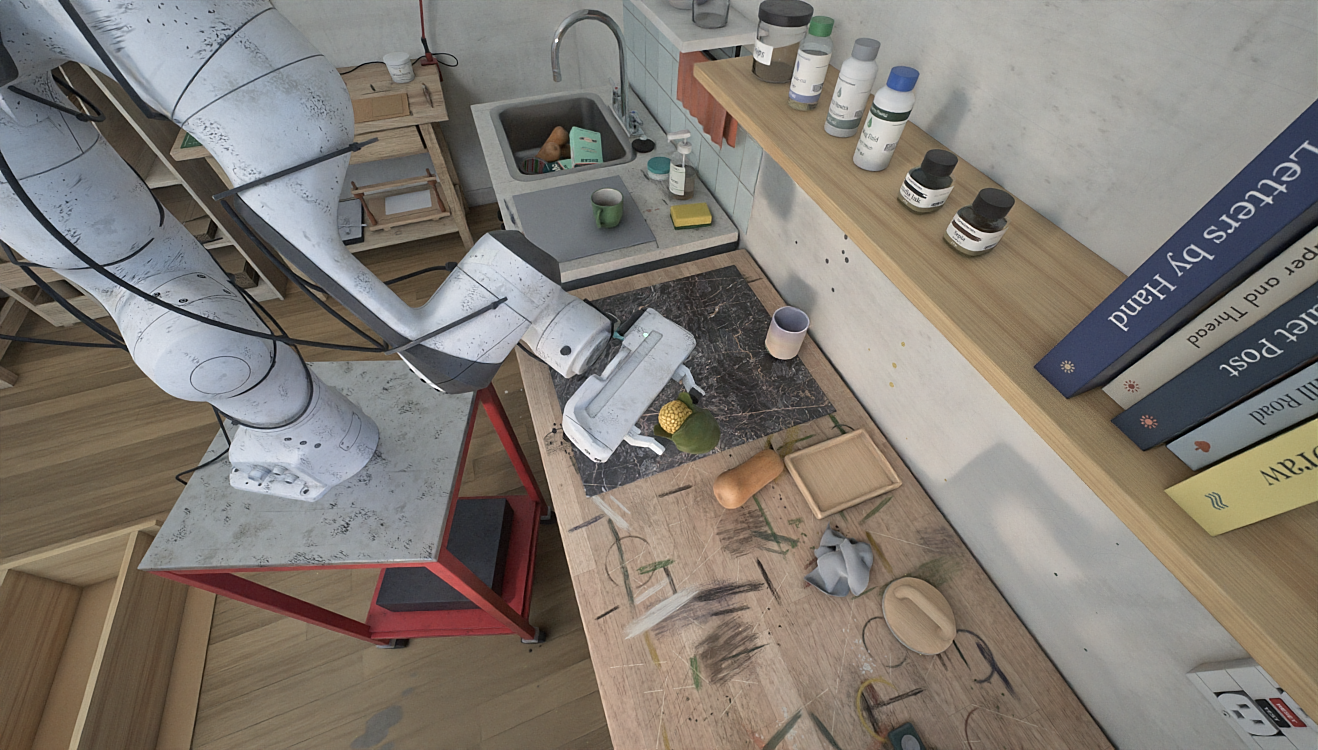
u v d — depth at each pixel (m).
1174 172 0.418
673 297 1.083
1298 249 0.269
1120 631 0.573
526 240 0.490
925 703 0.634
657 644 0.670
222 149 0.339
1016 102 0.523
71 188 0.402
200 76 0.309
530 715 1.309
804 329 0.908
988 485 0.699
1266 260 0.284
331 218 0.391
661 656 0.662
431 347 0.456
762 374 0.955
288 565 0.710
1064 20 0.463
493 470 1.742
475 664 1.378
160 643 1.341
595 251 1.141
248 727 1.283
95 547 1.363
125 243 0.446
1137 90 0.427
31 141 0.374
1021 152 0.533
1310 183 0.237
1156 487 0.334
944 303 0.441
